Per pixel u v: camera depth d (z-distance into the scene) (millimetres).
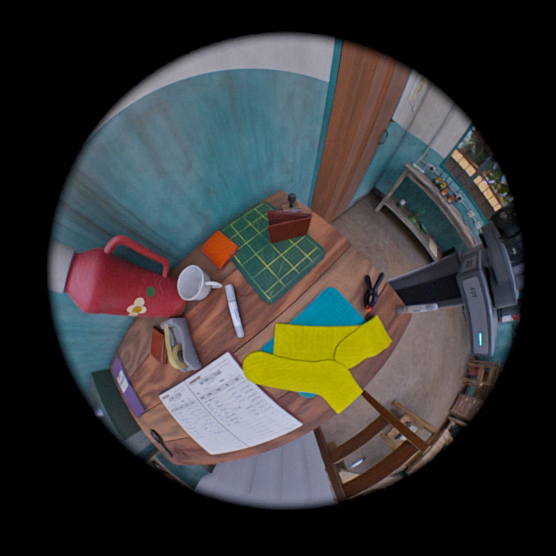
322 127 246
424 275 354
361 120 255
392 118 271
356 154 484
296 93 114
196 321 266
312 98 136
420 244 1252
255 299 289
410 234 1300
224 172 227
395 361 792
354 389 205
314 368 231
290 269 310
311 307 281
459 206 490
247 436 147
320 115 199
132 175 77
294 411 193
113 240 81
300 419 181
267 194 393
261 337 260
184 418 143
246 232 346
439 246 1008
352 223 1299
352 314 274
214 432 140
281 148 261
